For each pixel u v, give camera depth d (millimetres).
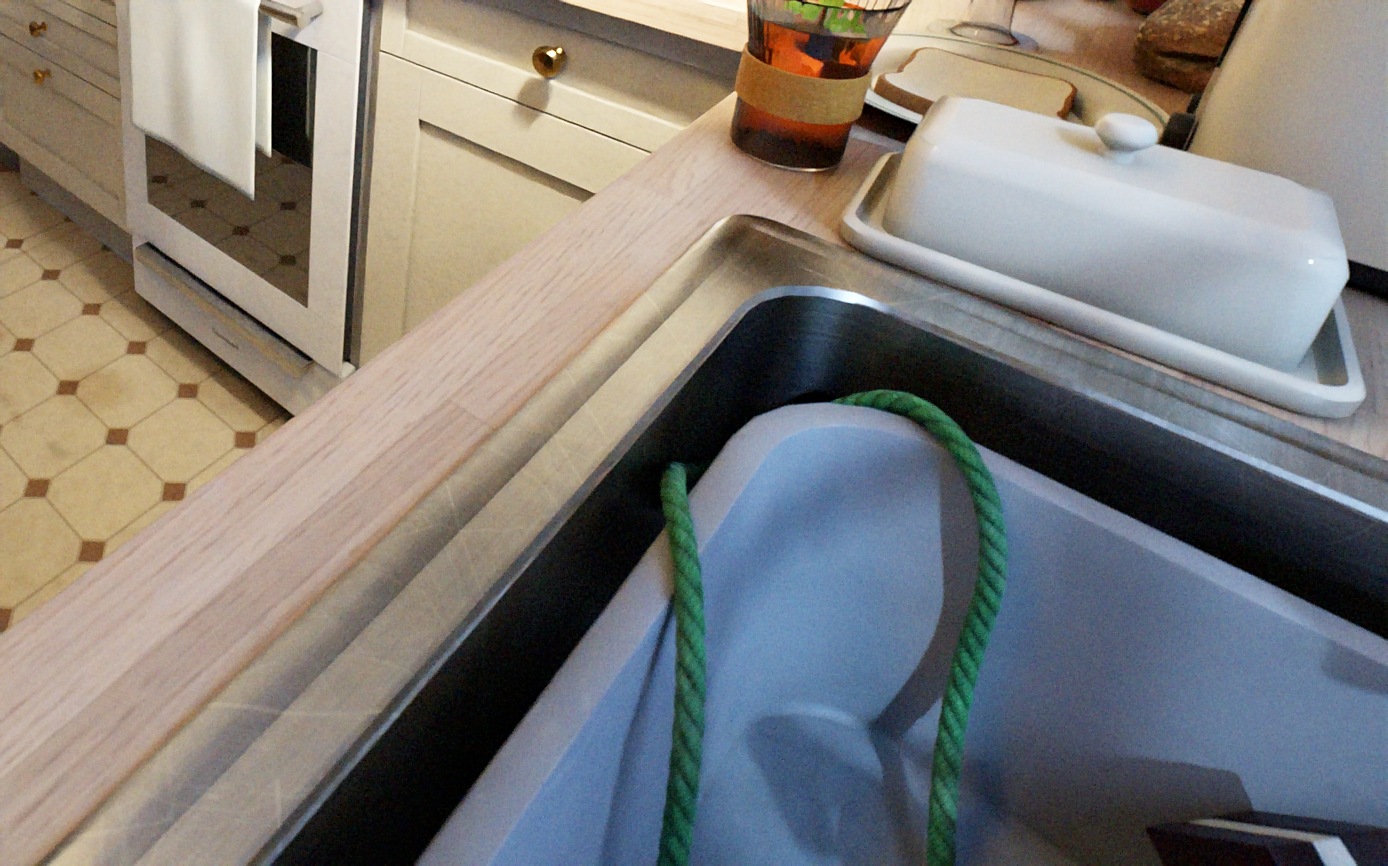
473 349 404
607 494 350
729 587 373
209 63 1318
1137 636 346
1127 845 358
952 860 362
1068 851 373
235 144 1321
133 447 1515
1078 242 422
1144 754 350
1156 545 342
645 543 400
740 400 455
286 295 1430
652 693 324
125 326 1789
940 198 455
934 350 421
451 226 1196
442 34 1125
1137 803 354
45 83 1909
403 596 294
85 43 1762
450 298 1230
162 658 277
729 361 430
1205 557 337
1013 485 367
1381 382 394
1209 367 389
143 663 276
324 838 249
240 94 1280
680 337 410
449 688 285
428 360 398
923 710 404
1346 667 308
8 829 236
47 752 253
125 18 1563
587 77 996
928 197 459
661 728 341
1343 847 287
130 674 273
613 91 977
